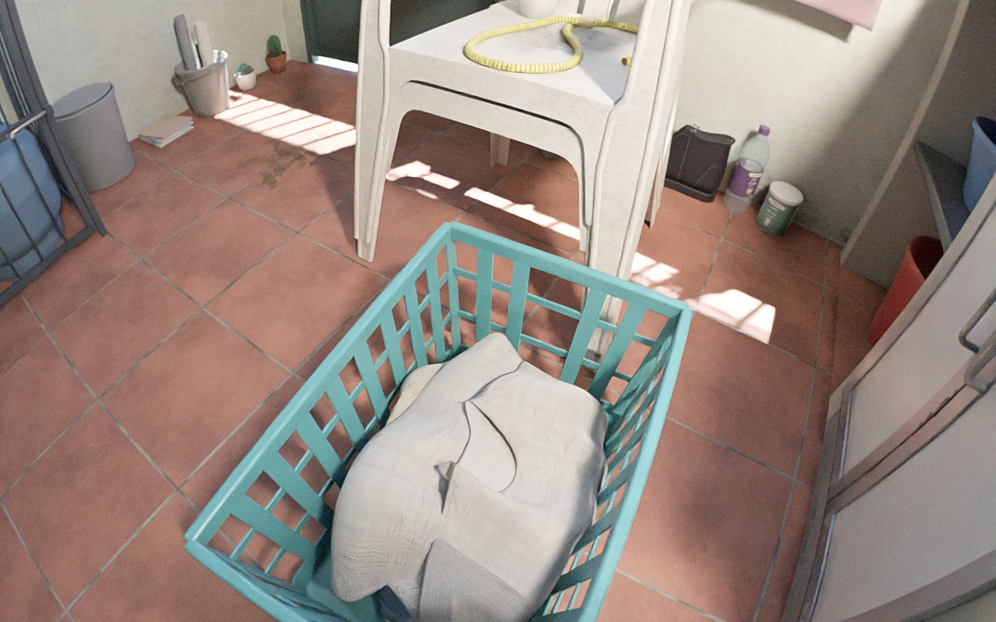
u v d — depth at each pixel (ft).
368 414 2.843
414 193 4.299
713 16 3.575
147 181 4.446
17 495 2.236
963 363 1.463
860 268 3.821
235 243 3.809
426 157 4.709
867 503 1.788
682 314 2.114
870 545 1.589
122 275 3.535
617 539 1.459
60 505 2.255
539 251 2.345
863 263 3.777
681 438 2.790
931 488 1.358
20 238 3.266
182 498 2.403
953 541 1.085
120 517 2.276
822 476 2.515
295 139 4.940
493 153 4.495
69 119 3.664
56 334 3.095
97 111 3.852
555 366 3.120
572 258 3.801
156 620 1.943
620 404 2.667
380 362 2.226
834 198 3.925
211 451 2.611
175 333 3.169
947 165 2.674
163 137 4.841
